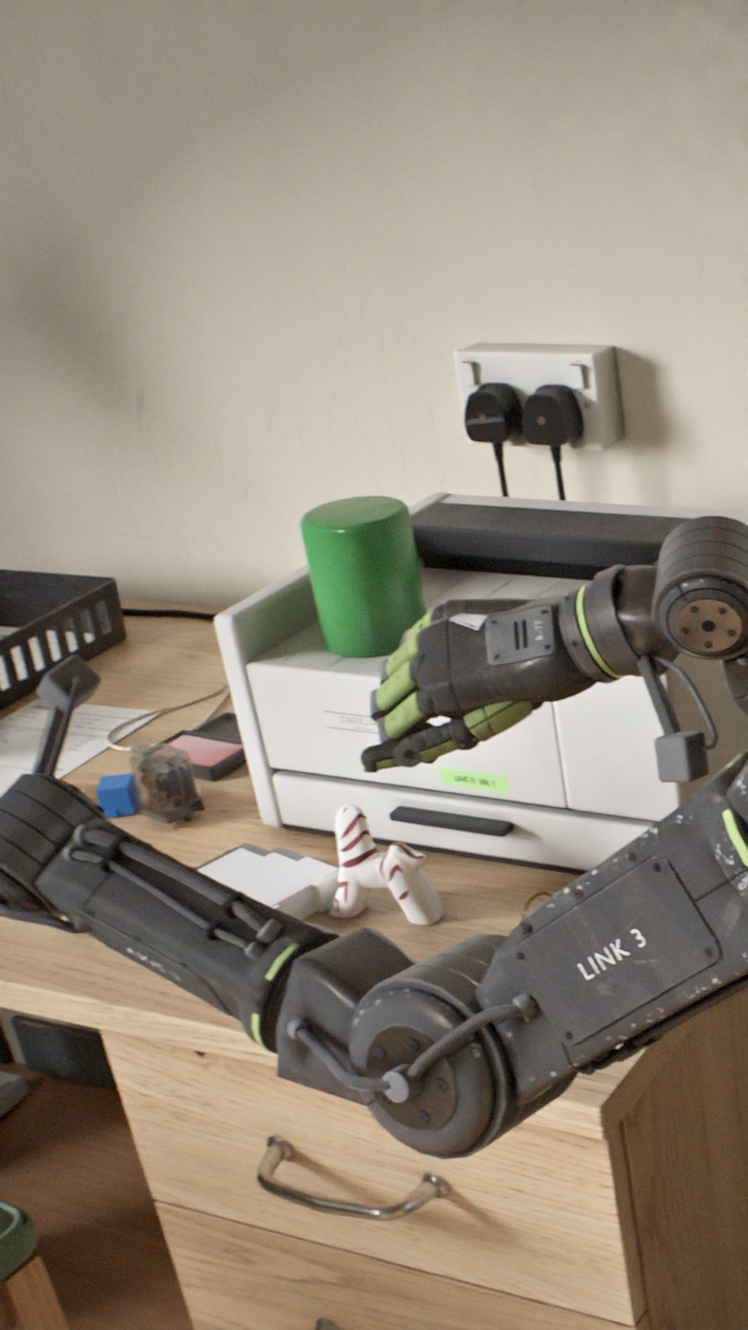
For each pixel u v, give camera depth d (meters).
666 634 0.985
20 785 0.935
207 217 1.646
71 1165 2.232
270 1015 0.853
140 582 1.910
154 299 1.717
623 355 1.539
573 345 1.547
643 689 1.155
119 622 1.772
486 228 1.534
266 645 1.312
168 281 1.700
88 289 1.745
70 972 1.208
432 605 1.373
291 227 1.614
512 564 1.419
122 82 1.613
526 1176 1.110
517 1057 0.785
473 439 1.560
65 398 1.826
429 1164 1.143
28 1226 1.396
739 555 0.971
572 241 1.507
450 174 1.523
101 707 1.629
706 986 0.724
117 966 1.211
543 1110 1.043
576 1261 1.130
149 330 1.738
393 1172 1.163
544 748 1.216
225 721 1.571
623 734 1.180
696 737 0.960
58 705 0.990
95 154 1.663
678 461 1.568
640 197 1.462
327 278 1.625
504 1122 0.801
